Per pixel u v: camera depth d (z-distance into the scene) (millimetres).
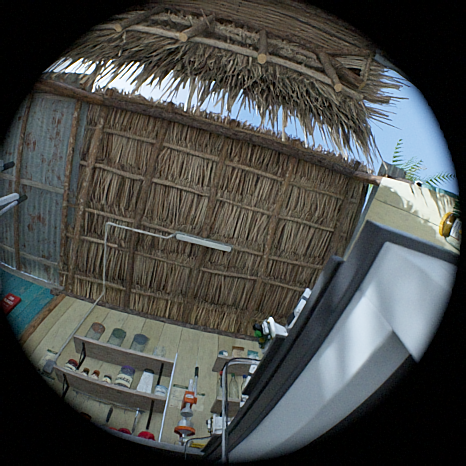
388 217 1518
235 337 2209
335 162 2209
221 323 2483
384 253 157
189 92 1436
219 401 1375
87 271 2222
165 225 2194
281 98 1459
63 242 2106
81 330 1754
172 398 1466
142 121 2077
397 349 140
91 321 1878
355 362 152
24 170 1967
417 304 117
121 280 2288
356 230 1917
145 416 1287
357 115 1590
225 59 1397
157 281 2341
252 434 269
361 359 148
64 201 1989
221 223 2285
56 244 2211
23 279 2060
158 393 1353
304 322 250
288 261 2316
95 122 2015
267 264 2402
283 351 273
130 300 2308
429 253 165
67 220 2137
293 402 211
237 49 1445
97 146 1970
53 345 1515
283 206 2255
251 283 2405
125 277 2334
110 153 2089
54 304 1870
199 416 1394
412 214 1425
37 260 2210
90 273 2204
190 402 1197
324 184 2339
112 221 2177
